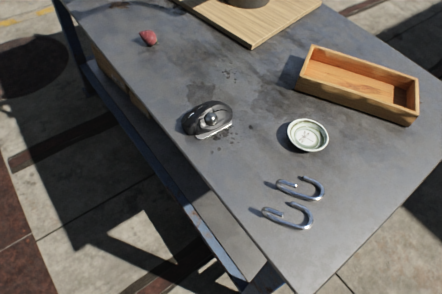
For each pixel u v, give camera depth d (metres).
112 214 1.425
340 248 0.544
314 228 0.562
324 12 1.034
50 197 1.449
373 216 0.587
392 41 2.514
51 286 1.212
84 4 0.951
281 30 0.946
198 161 0.630
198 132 0.649
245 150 0.656
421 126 0.745
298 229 0.547
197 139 0.664
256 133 0.688
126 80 0.757
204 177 0.608
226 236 1.156
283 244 0.539
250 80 0.795
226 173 0.617
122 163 1.594
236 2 0.956
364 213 0.589
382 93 0.788
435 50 2.506
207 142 0.661
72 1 0.959
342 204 0.597
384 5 2.898
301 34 0.941
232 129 0.689
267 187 0.605
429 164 0.675
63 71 1.976
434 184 1.674
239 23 0.915
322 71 0.823
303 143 0.671
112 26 0.888
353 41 0.942
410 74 0.868
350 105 0.751
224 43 0.883
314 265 0.522
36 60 2.019
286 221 0.554
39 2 2.462
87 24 0.887
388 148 0.693
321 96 0.764
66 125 1.714
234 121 0.704
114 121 1.758
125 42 0.847
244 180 0.611
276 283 0.672
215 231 1.164
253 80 0.796
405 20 2.762
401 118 0.719
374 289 1.312
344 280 1.329
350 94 0.726
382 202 0.607
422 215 1.551
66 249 1.311
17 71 1.943
